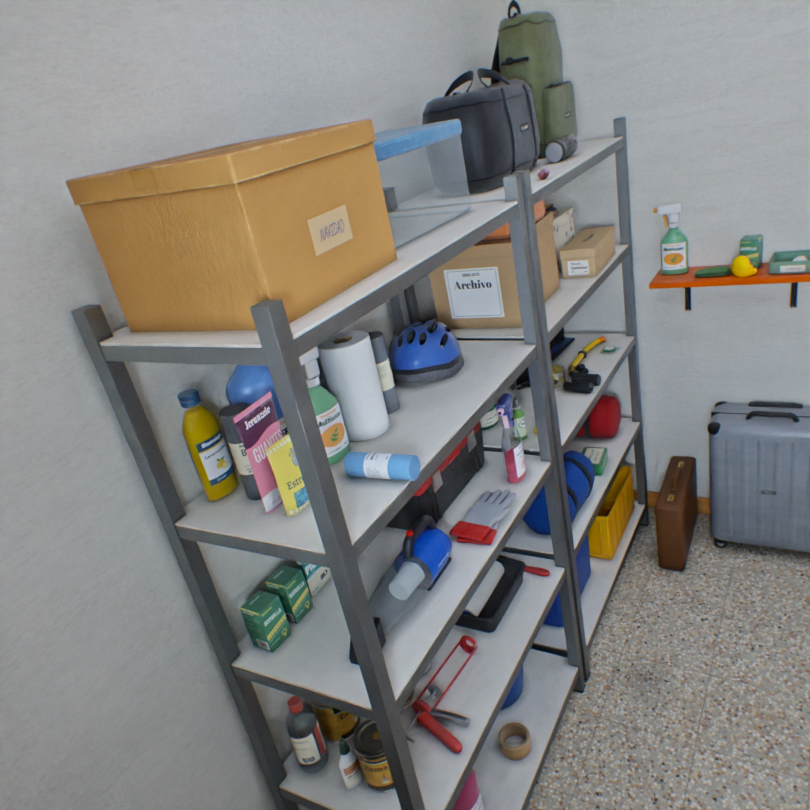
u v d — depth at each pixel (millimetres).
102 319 1246
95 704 1344
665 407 3119
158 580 1447
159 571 1447
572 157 2297
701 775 2142
